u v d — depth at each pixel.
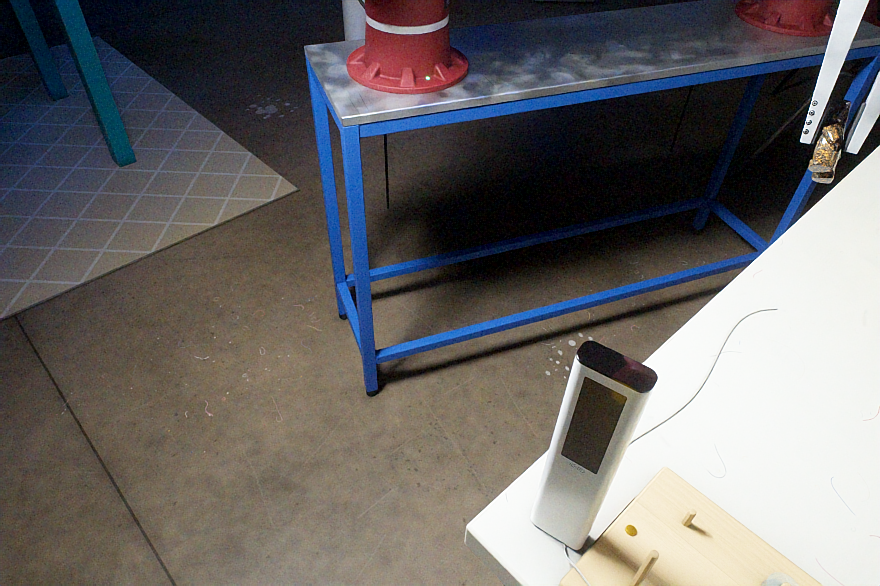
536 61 1.080
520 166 2.138
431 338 1.360
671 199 2.014
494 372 1.463
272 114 2.365
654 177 2.109
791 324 0.569
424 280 1.695
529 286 1.688
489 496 1.230
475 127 2.332
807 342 0.553
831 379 0.522
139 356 1.471
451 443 1.318
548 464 0.368
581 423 0.327
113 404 1.368
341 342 1.520
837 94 2.626
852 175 0.762
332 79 1.005
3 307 1.570
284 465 1.269
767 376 0.523
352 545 1.151
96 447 1.288
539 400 1.407
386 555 1.139
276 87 2.534
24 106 2.349
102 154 2.114
